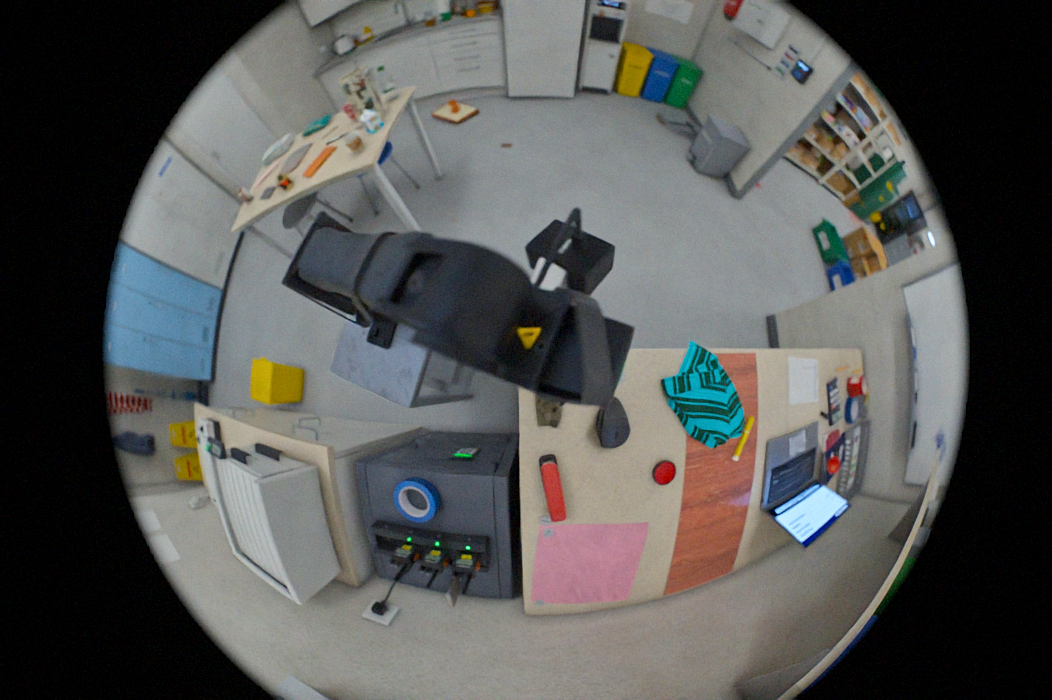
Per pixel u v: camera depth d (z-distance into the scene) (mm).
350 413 1260
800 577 298
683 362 573
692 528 517
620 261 1385
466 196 1439
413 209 1429
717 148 1199
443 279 126
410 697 141
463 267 125
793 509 442
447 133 1536
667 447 550
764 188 1535
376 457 671
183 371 806
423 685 189
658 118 1589
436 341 127
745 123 1018
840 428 546
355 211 1437
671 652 270
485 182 1455
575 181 1460
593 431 556
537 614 484
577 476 542
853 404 545
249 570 260
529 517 528
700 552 505
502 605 525
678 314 1348
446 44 954
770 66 444
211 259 1054
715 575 489
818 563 296
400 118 1592
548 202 1433
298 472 430
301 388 1253
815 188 1632
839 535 334
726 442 548
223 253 1205
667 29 855
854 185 1305
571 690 214
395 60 976
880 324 456
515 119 1556
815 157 1342
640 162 1501
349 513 552
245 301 1354
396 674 197
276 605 213
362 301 160
